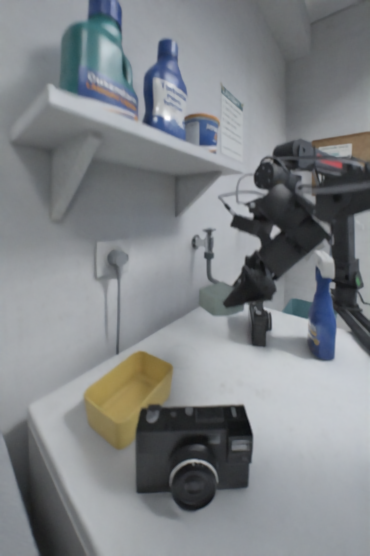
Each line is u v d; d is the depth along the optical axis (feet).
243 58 3.413
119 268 1.486
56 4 1.232
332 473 0.757
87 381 1.195
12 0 1.063
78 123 0.835
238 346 1.553
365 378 1.223
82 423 0.946
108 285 1.552
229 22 3.019
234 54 3.151
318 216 0.969
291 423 0.959
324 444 0.862
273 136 4.711
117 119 0.881
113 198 1.580
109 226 1.556
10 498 0.543
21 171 1.124
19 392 1.112
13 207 1.099
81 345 1.390
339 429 0.925
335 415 0.994
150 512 0.652
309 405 1.053
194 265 2.400
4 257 1.069
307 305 4.947
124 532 0.604
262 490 0.711
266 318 1.536
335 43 4.860
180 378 1.239
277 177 1.431
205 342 1.601
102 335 1.512
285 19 4.265
